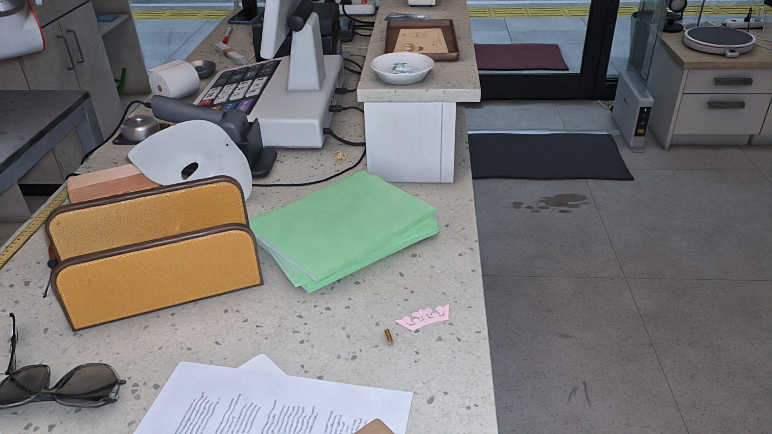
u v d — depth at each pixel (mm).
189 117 1058
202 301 819
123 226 788
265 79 1306
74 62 2771
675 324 2032
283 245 857
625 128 3110
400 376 704
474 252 895
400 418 656
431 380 698
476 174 2853
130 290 771
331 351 739
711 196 2673
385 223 897
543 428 1707
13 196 2453
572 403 1776
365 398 679
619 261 2313
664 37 3056
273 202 1020
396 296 819
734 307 2093
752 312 2072
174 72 1346
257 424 652
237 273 816
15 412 676
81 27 2825
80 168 1132
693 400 1776
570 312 2089
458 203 1005
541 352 1941
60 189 1071
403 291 827
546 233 2473
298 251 845
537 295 2165
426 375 705
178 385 700
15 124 1246
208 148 1001
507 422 1726
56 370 724
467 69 1035
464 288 829
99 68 2979
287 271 838
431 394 682
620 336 1992
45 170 2702
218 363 727
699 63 2771
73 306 754
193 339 761
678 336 1987
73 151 2769
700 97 2873
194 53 1650
